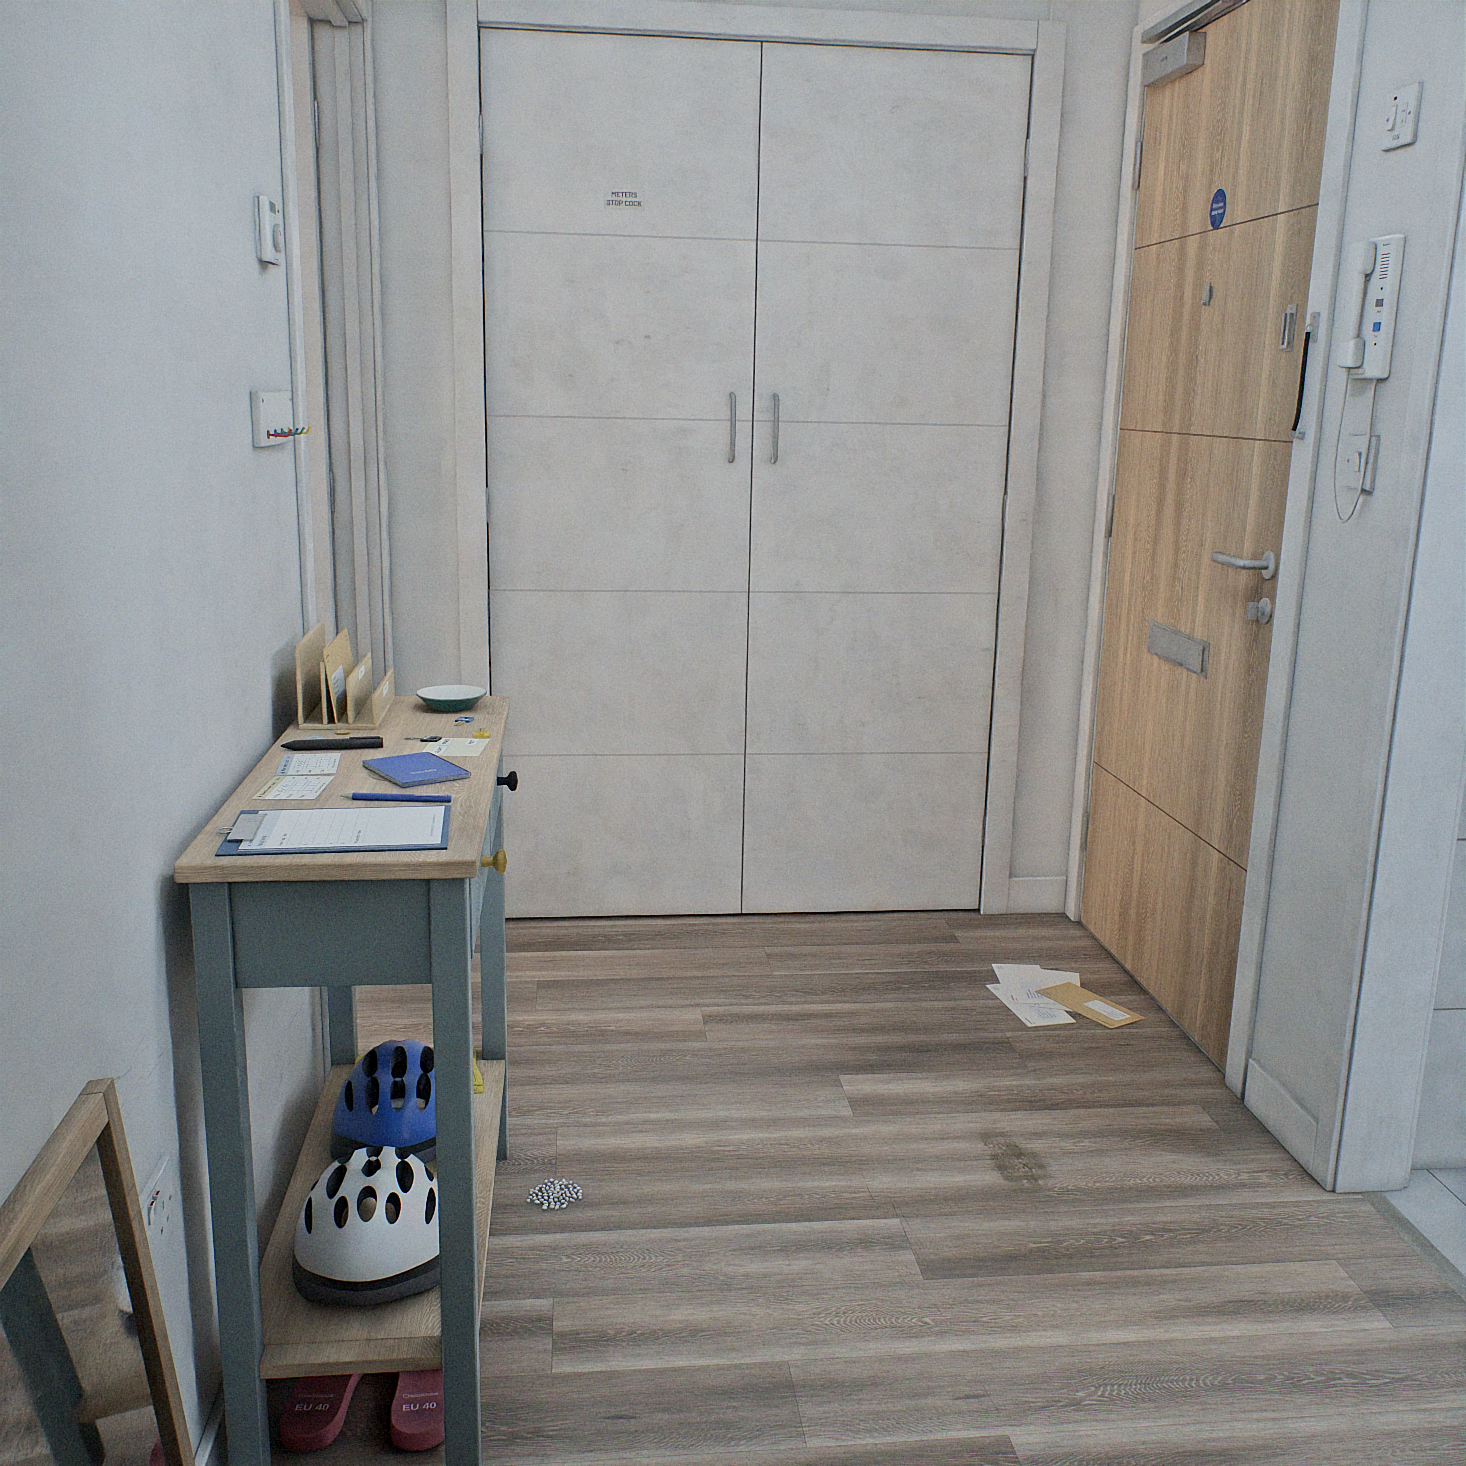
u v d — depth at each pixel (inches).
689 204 127.34
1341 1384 76.79
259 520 79.03
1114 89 128.92
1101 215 131.31
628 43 123.80
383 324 126.55
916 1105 105.91
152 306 59.05
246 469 75.93
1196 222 116.19
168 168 61.48
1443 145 82.18
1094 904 139.63
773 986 126.52
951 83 127.48
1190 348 117.42
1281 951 102.55
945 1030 118.52
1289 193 101.11
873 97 127.02
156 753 59.36
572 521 132.51
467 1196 64.29
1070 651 140.48
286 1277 71.68
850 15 124.39
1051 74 127.35
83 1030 50.41
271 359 82.35
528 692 135.68
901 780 141.82
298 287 87.64
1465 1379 77.41
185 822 63.74
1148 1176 96.93
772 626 136.85
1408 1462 71.23
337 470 126.40
